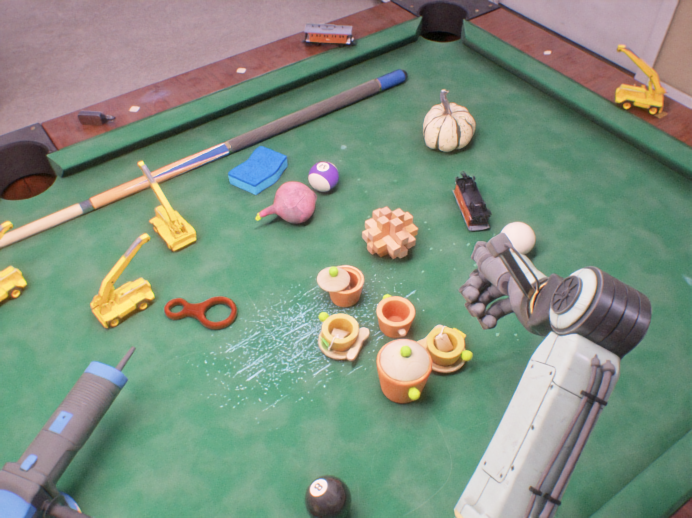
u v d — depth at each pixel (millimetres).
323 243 1092
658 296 1002
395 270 1048
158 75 2867
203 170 1229
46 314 997
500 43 1452
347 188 1187
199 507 789
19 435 858
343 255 1072
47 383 912
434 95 1389
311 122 1329
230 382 909
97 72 2892
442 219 1127
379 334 961
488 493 562
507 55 1417
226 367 926
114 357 941
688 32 2433
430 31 1642
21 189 1300
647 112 1262
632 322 560
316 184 1147
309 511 747
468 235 1099
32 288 1034
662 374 907
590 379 552
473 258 821
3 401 894
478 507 564
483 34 1480
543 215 1130
